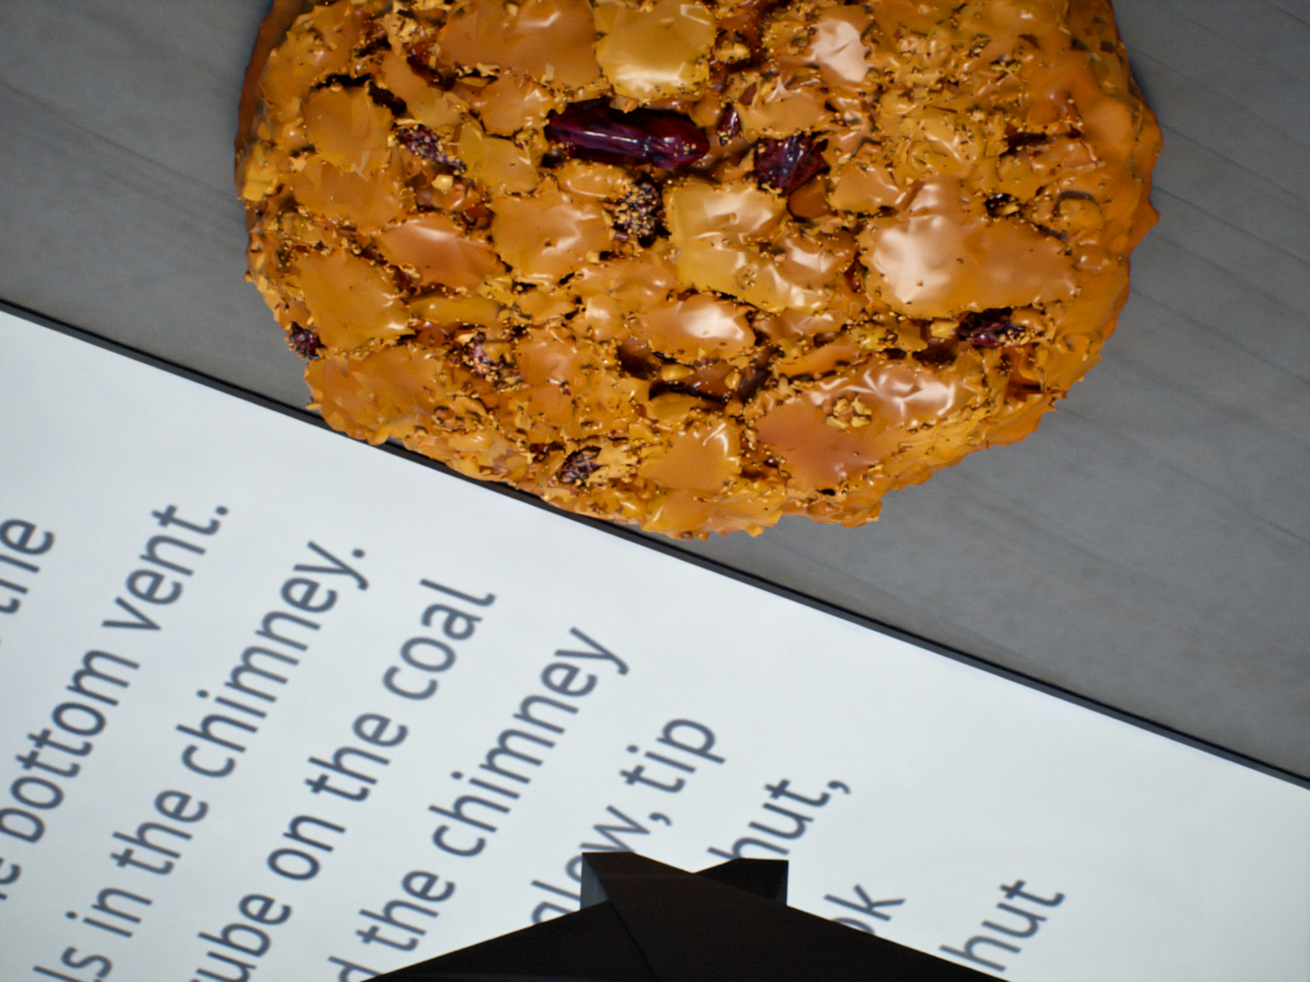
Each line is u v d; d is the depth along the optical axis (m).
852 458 0.291
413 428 0.297
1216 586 0.321
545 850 0.344
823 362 0.285
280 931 0.354
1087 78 0.276
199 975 0.359
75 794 0.345
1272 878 0.338
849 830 0.339
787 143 0.273
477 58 0.273
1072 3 0.277
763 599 0.323
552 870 0.346
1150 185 0.290
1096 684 0.329
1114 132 0.278
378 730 0.337
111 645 0.334
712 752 0.335
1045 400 0.296
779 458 0.291
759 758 0.335
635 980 0.084
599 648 0.328
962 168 0.274
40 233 0.309
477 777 0.339
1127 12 0.287
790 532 0.321
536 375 0.288
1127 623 0.324
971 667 0.326
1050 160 0.278
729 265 0.279
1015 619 0.325
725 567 0.324
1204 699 0.329
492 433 0.297
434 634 0.329
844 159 0.273
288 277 0.290
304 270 0.288
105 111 0.301
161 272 0.310
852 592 0.325
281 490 0.321
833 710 0.330
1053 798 0.334
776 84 0.270
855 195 0.275
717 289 0.280
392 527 0.322
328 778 0.341
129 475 0.321
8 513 0.325
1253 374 0.307
